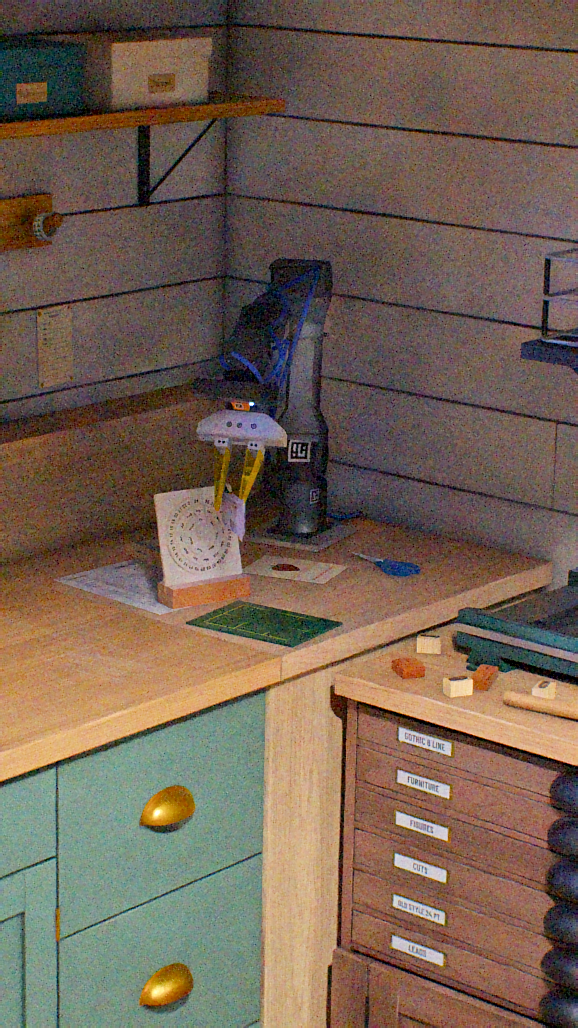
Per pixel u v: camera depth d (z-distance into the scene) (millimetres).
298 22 3947
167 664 3281
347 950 3505
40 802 3048
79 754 3087
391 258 3909
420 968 3426
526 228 3726
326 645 3398
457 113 3772
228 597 3569
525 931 3288
